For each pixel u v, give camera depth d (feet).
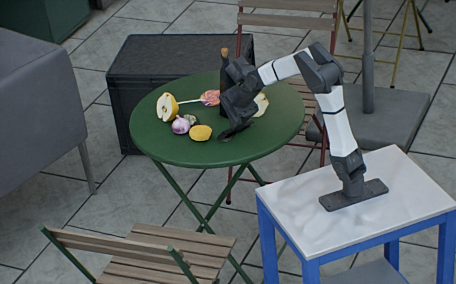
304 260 8.215
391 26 16.403
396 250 10.075
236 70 8.985
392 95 14.153
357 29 15.725
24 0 16.488
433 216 8.461
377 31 15.575
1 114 11.254
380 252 11.570
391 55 15.561
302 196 8.847
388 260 10.141
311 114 11.495
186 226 12.418
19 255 12.302
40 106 11.710
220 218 12.481
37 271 11.996
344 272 9.781
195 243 9.697
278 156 13.516
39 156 11.983
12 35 12.276
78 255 12.168
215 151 9.599
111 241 8.240
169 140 9.863
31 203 13.232
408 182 8.844
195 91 10.641
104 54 16.724
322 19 11.733
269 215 8.851
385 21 16.579
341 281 9.674
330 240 8.279
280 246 11.874
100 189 13.325
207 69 12.978
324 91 8.163
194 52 13.430
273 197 8.883
